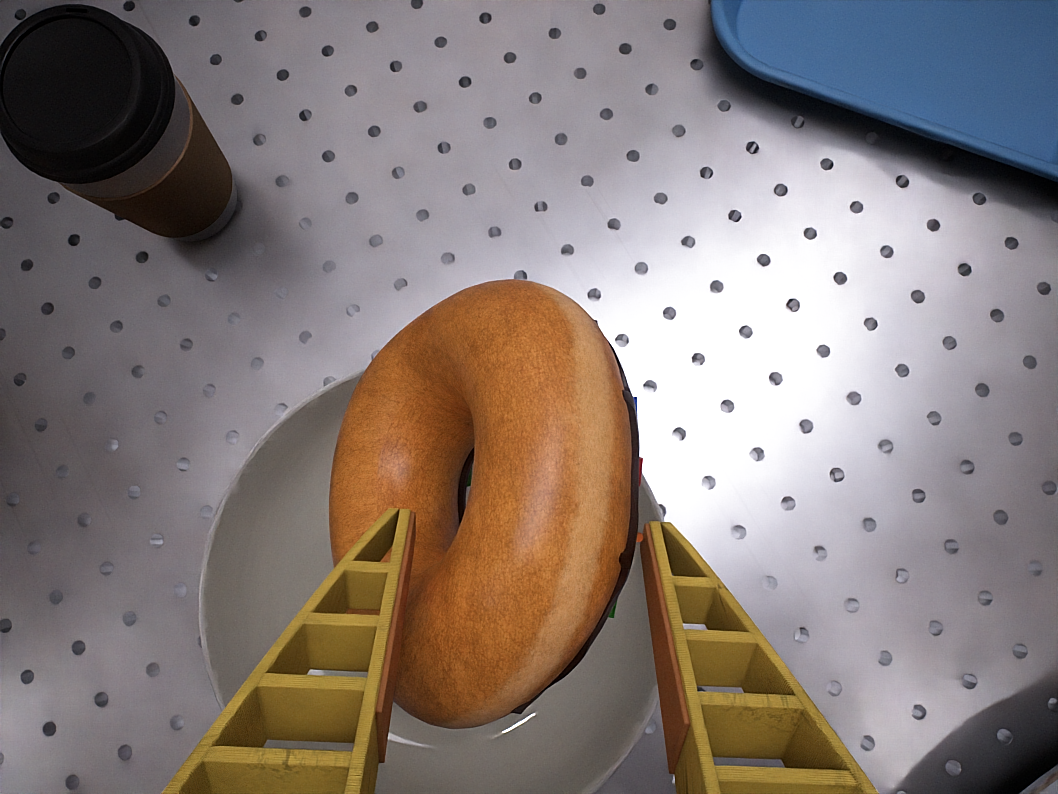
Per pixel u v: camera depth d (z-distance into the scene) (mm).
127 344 386
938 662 347
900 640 349
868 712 345
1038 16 392
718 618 159
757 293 377
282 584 357
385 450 206
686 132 392
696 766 127
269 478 348
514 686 157
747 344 373
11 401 383
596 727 332
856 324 373
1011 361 367
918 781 339
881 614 351
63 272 393
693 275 380
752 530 359
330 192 394
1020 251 375
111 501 373
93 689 359
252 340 383
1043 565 352
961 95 387
